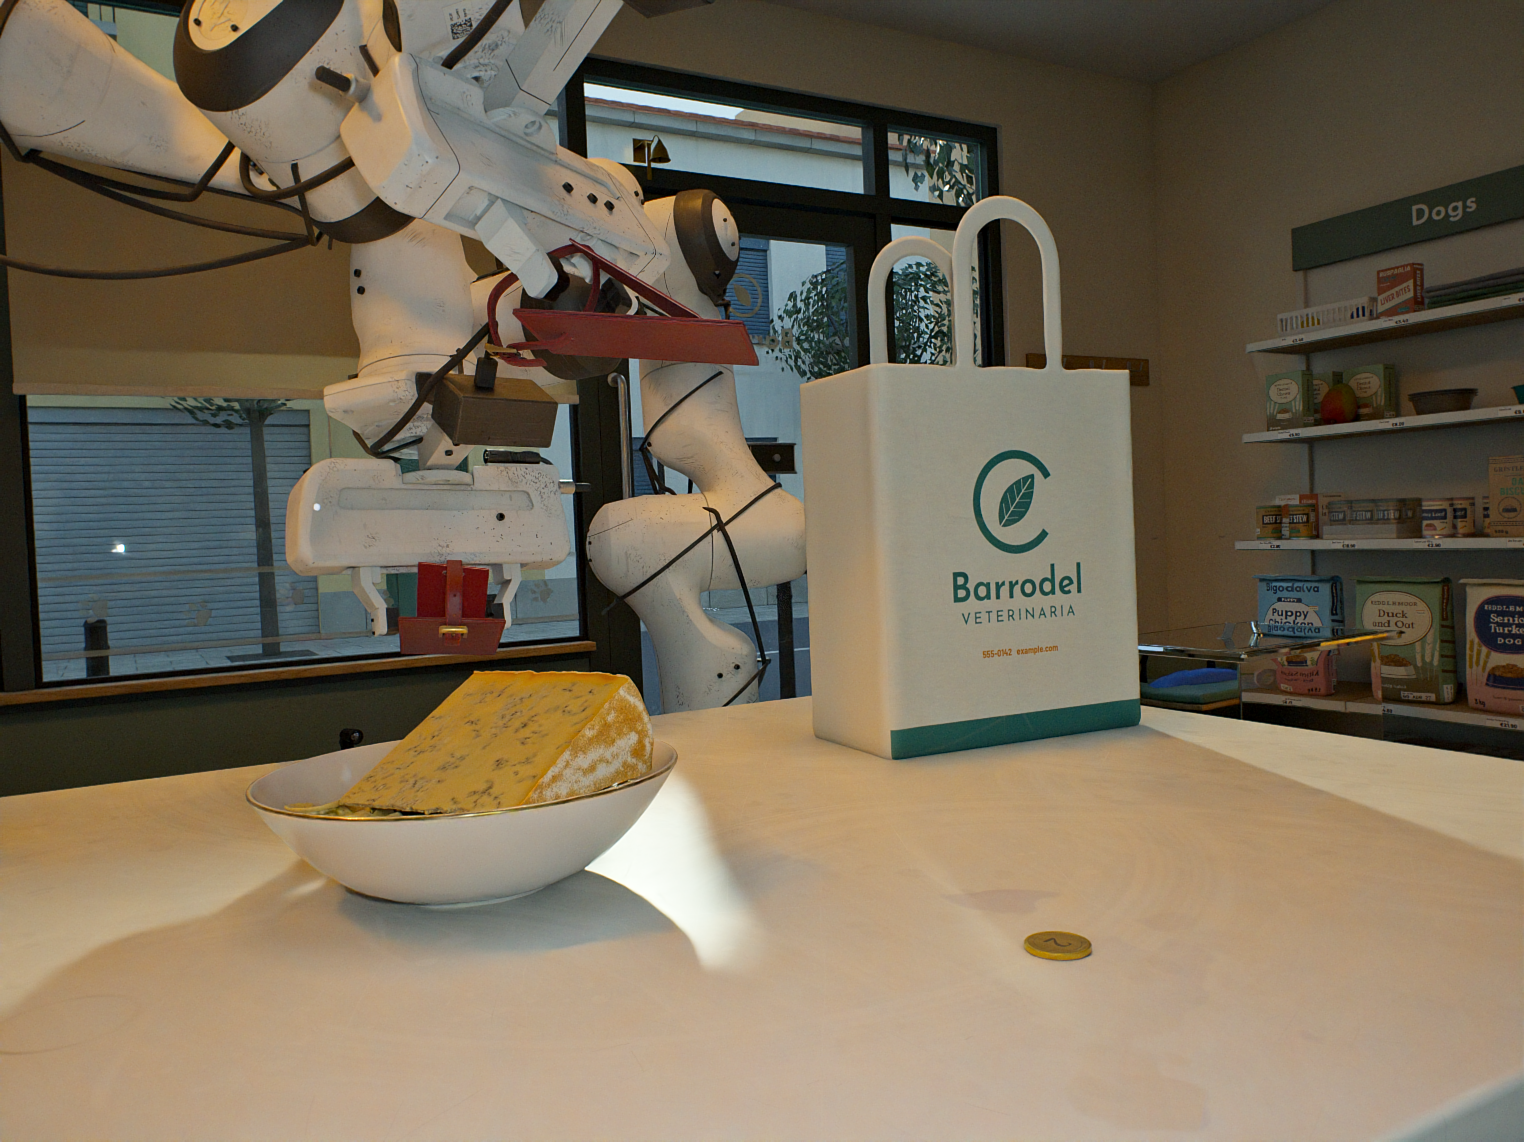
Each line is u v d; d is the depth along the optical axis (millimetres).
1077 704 856
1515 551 3277
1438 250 3425
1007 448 827
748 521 1245
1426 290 3200
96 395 2630
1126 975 405
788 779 742
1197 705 2667
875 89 3747
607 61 3321
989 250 4021
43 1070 365
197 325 2739
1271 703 2628
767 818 645
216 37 626
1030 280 4074
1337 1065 334
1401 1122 302
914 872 534
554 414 742
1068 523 851
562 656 3261
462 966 440
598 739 507
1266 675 2618
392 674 3033
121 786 807
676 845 597
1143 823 602
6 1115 337
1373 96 3613
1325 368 3761
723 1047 362
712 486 1275
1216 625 3144
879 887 514
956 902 490
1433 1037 349
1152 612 4379
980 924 462
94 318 2635
